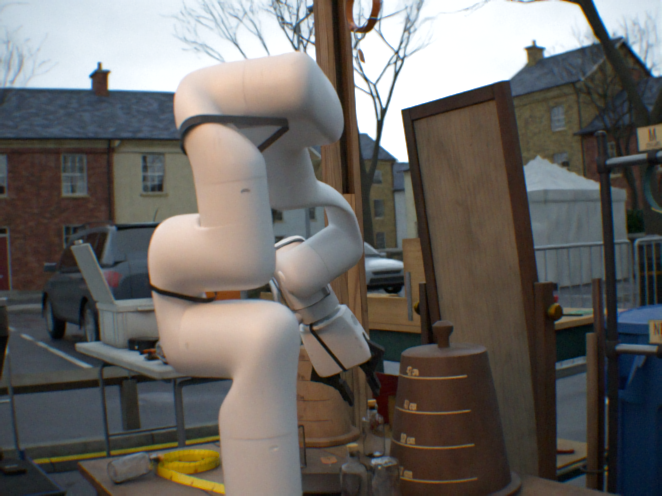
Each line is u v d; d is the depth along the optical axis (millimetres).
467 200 1889
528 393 1789
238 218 862
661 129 1462
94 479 1226
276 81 881
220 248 866
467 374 1043
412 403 1056
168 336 912
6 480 3266
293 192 1068
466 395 1036
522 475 1136
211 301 932
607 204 1587
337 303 1274
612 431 1571
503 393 1864
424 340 2071
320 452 1377
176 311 919
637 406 2386
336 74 1649
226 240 864
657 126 1471
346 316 1272
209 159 857
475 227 1878
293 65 880
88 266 3629
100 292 3647
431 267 2032
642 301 9408
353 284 1603
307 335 1280
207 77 905
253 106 896
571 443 3115
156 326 3608
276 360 873
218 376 917
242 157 861
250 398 868
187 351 903
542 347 1704
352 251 1186
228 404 881
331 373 1301
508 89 1727
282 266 1163
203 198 871
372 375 1304
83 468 1294
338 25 1651
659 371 2286
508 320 1820
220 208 861
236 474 874
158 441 4493
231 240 863
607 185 1588
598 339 1628
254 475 866
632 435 2412
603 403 1623
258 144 1022
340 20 1644
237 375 877
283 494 874
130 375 4590
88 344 3747
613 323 1578
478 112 1812
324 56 1615
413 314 2983
